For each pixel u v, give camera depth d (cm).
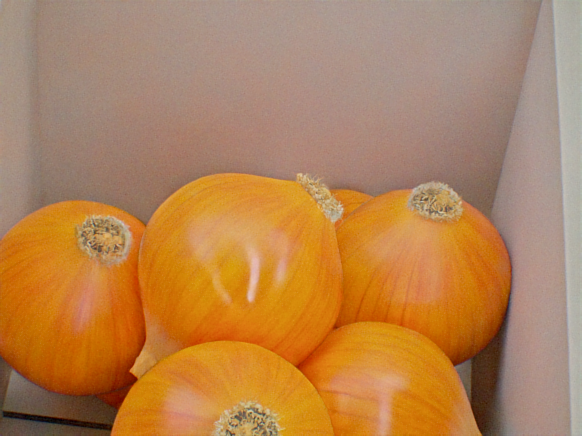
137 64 73.6
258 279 59.3
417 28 70.8
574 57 62.7
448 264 66.3
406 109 74.3
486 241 67.8
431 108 74.1
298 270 59.9
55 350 63.6
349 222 68.8
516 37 70.7
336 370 61.1
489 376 72.3
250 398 55.2
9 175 70.1
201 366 56.4
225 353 57.0
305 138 76.2
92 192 80.0
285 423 55.4
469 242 67.0
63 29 72.5
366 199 75.5
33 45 72.2
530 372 61.1
